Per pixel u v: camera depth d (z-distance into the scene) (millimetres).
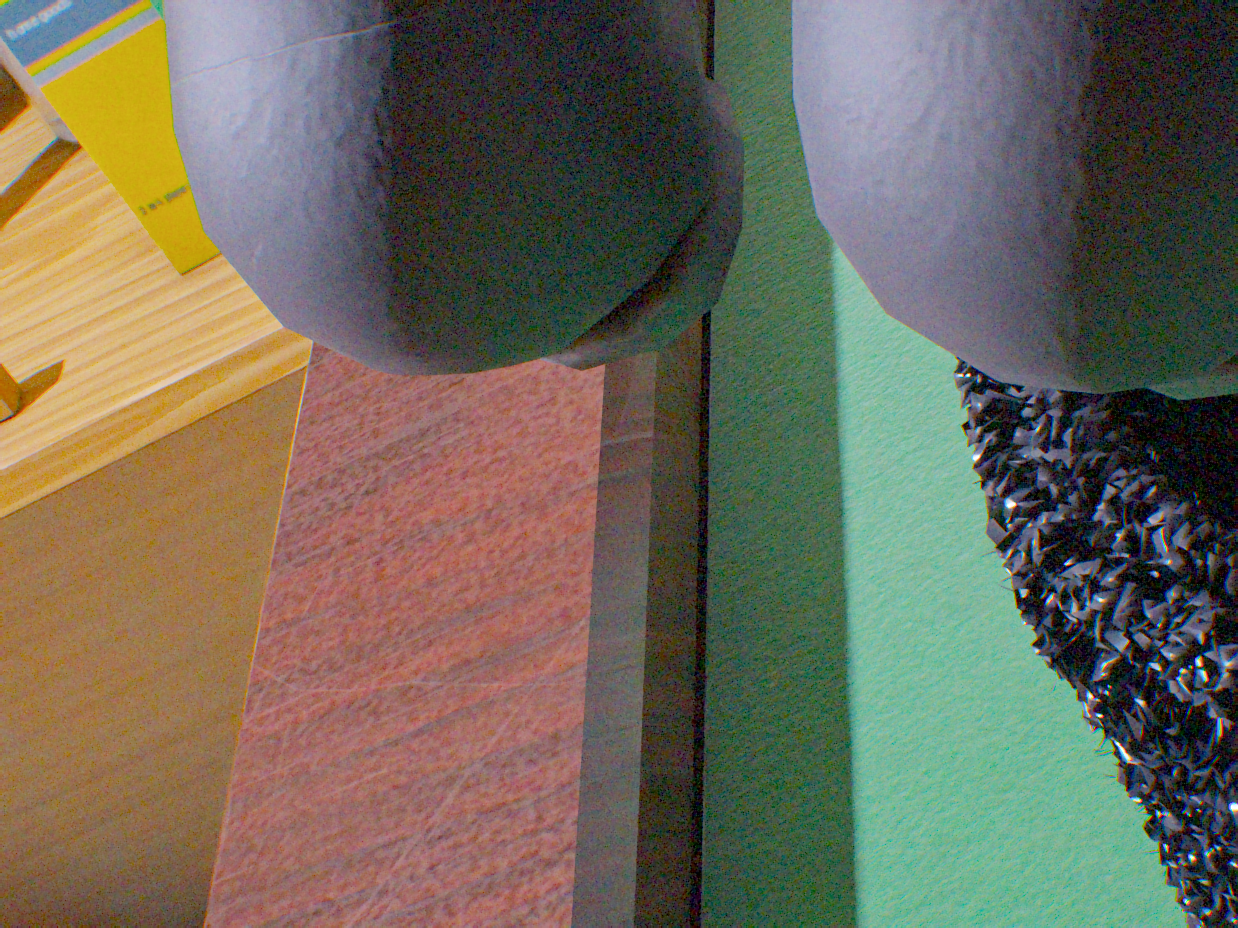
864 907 233
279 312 92
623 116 88
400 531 282
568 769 243
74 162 1185
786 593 267
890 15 79
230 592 1422
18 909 1537
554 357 97
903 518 266
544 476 276
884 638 255
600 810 239
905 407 278
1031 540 129
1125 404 147
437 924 237
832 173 81
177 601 1426
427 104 86
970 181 78
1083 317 79
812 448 281
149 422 1013
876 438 277
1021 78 77
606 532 266
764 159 324
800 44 82
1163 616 120
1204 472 154
